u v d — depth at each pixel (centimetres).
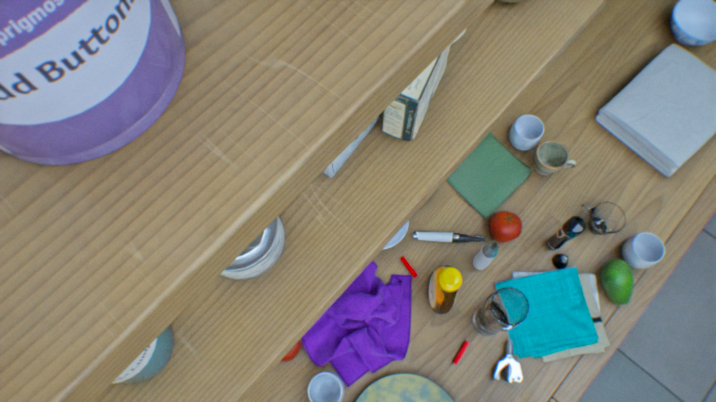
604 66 118.5
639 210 106.7
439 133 57.2
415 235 104.8
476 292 102.1
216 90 24.9
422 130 57.4
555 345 97.1
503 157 111.0
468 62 60.2
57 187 23.5
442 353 98.5
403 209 54.4
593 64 118.7
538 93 116.6
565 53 119.9
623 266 97.0
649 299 100.5
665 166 106.9
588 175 109.6
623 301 97.6
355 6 26.3
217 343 50.4
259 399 96.8
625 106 107.5
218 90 24.9
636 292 101.1
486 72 59.6
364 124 26.5
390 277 103.7
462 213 107.7
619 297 97.3
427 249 105.4
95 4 18.0
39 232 22.8
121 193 23.3
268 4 26.6
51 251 22.5
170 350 49.4
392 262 104.7
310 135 24.0
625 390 179.8
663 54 112.3
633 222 105.8
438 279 88.8
